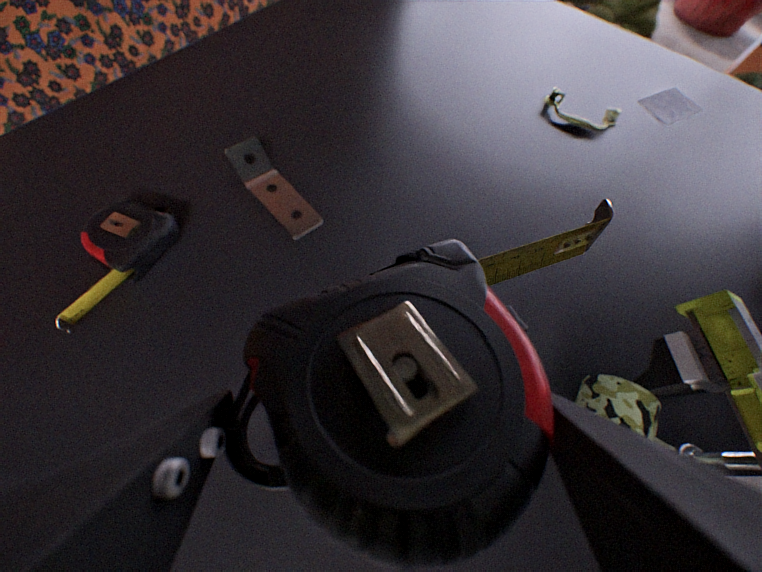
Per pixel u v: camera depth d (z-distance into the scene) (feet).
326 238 1.199
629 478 0.176
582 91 1.811
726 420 1.067
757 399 0.679
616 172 1.544
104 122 1.322
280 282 1.101
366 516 0.199
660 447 0.196
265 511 0.821
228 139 1.359
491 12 2.088
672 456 0.187
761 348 0.752
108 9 1.292
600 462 0.199
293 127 1.434
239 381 0.949
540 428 0.230
